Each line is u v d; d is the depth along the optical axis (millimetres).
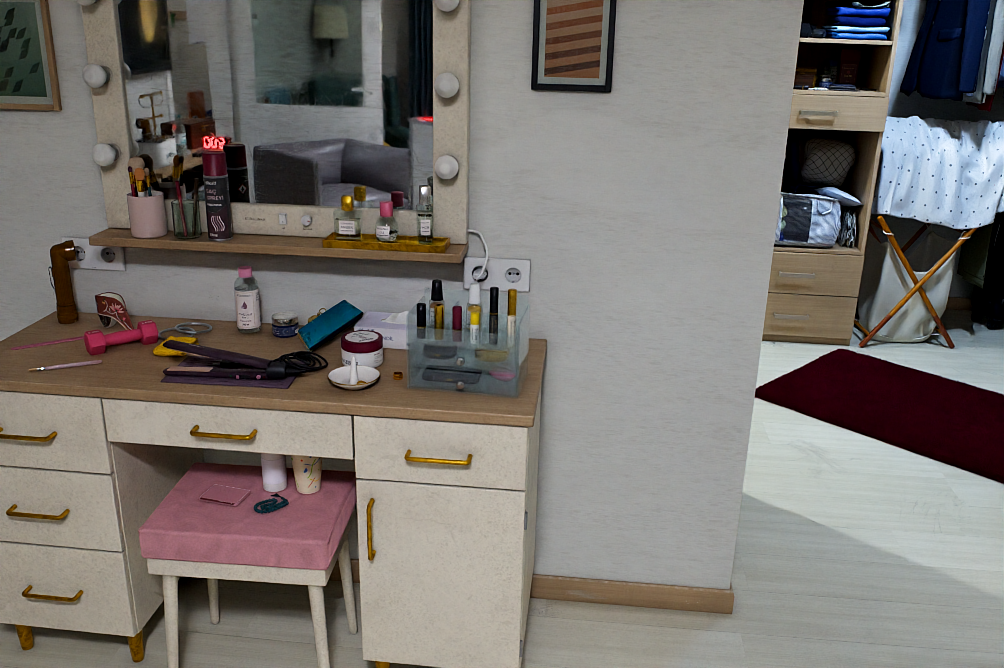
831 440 3435
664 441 2285
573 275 2167
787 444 3395
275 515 1985
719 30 1947
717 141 2026
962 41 3976
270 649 2246
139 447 2080
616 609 2431
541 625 2360
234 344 2141
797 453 3326
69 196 2241
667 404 2251
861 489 3079
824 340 4446
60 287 2221
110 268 2286
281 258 2234
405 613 1996
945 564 2659
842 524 2862
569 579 2443
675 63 1980
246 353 2088
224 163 2066
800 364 4185
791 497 3019
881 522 2878
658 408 2257
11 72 2144
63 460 1961
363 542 1945
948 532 2827
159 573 1960
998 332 4681
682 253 2120
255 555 1913
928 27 4191
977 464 3231
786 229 4586
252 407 1860
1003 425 3540
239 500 2030
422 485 1883
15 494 2006
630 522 2374
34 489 1996
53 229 2276
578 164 2077
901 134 4203
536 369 2034
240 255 2244
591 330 2208
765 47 1948
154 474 2162
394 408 1825
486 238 2160
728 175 2048
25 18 2096
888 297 4386
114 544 2022
